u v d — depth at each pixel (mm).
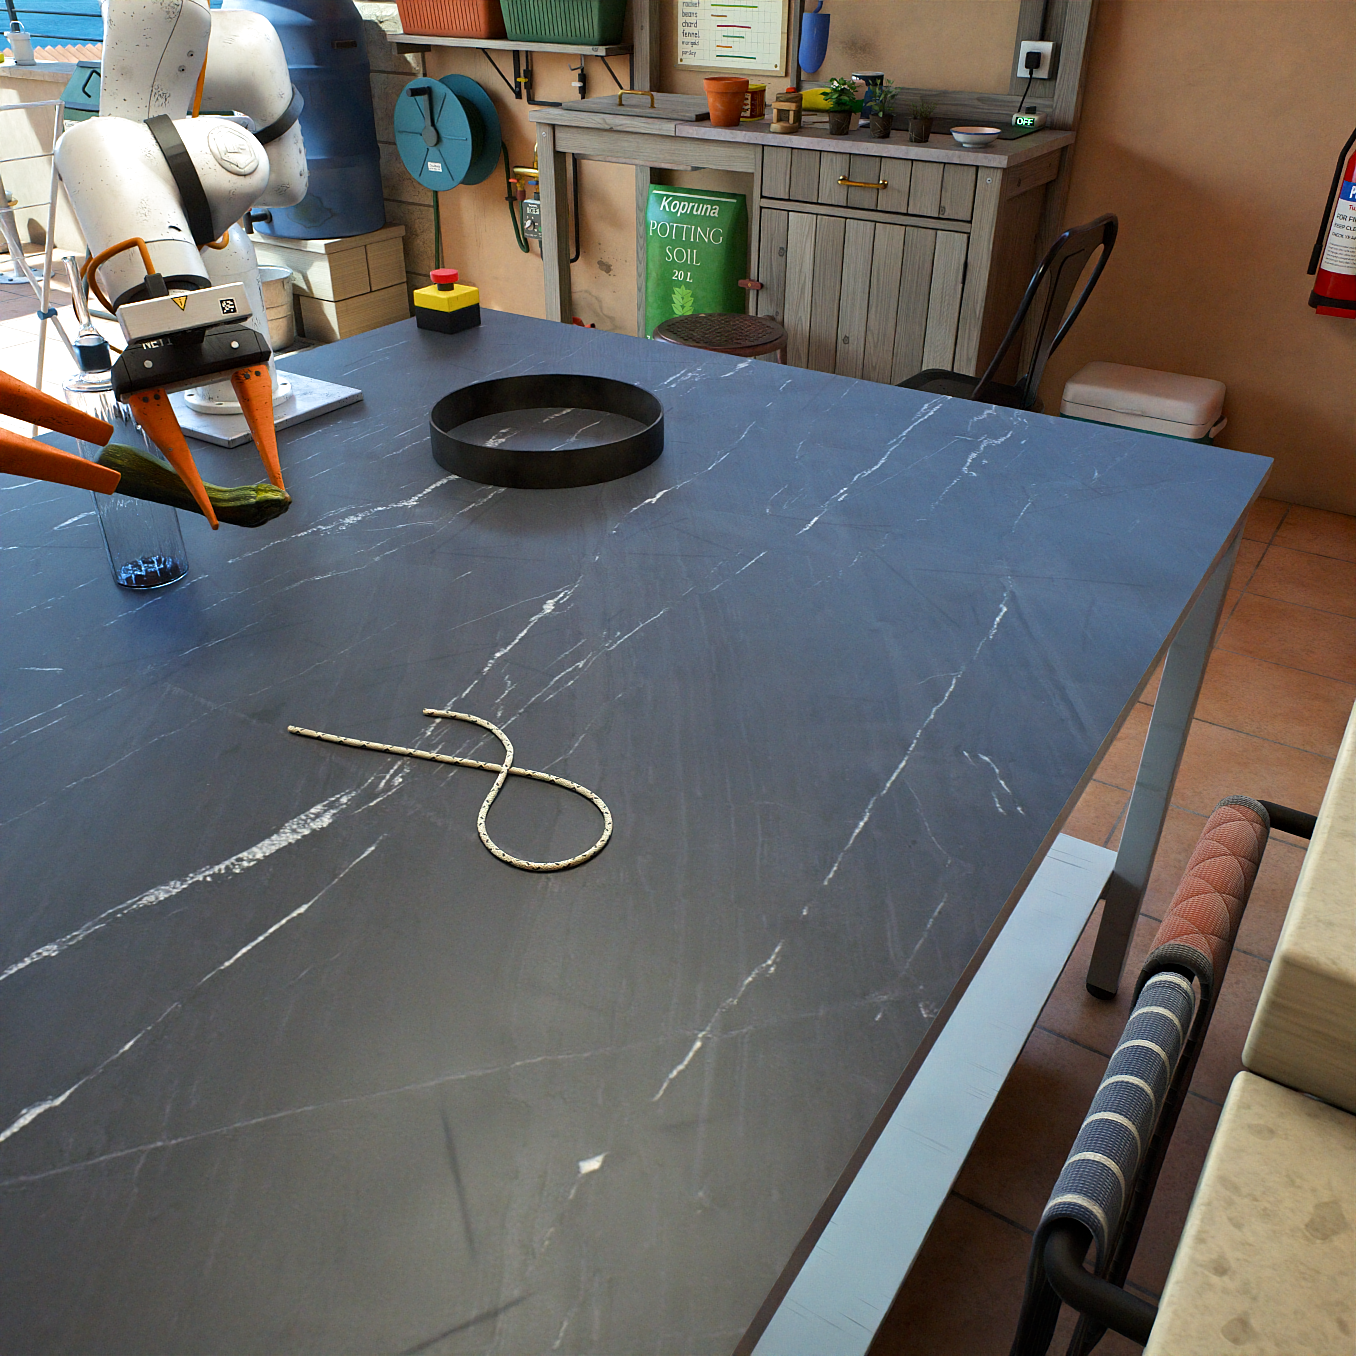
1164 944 656
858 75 3297
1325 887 560
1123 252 3317
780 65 3599
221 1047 633
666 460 1350
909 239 3037
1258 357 3248
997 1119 1594
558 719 901
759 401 1525
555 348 1715
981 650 993
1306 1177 509
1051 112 3229
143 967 681
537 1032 643
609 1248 537
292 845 774
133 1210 551
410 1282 523
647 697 928
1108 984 1756
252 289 1400
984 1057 1385
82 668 958
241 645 991
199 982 672
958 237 2969
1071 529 1199
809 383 1588
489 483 1284
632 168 4031
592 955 692
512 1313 512
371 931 707
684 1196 560
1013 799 821
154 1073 618
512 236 4424
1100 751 886
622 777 839
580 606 1053
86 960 685
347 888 739
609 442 1278
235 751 862
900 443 1401
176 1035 639
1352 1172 511
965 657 983
